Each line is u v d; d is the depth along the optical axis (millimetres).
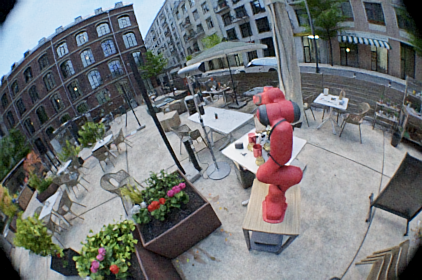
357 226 794
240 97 6063
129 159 3910
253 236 1253
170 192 1245
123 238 920
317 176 1728
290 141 512
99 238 933
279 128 513
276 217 690
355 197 1111
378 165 1183
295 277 734
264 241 1091
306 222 1243
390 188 546
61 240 1343
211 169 2602
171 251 1192
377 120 1829
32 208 2326
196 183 2429
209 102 6379
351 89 2263
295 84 1214
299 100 1314
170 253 1195
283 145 520
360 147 1700
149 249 991
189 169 2632
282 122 522
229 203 1897
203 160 2956
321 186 1557
